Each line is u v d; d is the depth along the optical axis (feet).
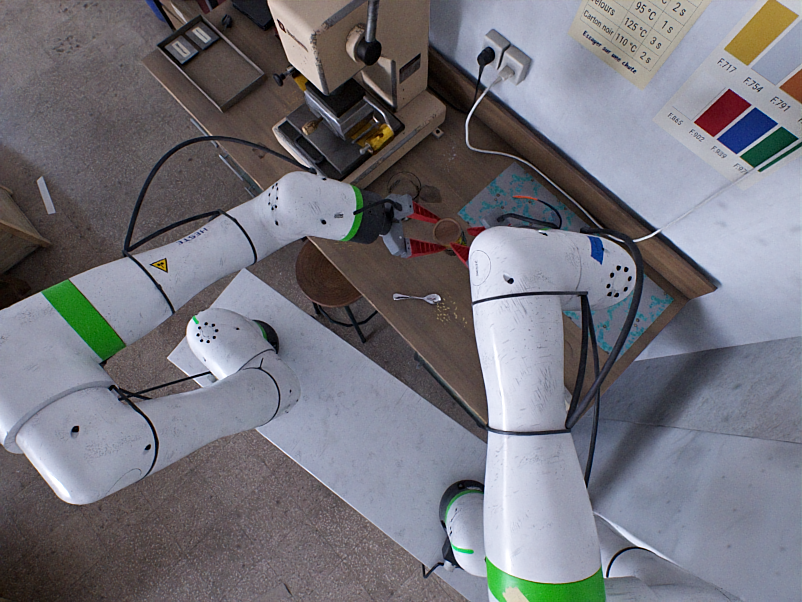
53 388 1.501
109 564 5.587
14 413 1.438
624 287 1.609
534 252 1.407
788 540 1.920
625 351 3.440
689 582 1.454
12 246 6.305
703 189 2.825
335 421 3.433
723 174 2.635
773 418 2.611
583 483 1.351
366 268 3.657
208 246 2.082
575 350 3.451
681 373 4.046
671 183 2.988
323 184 2.059
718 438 2.864
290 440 3.400
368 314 6.406
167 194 6.974
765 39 1.994
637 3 2.314
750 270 2.996
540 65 3.141
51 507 5.775
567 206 3.781
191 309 6.465
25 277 6.636
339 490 3.300
